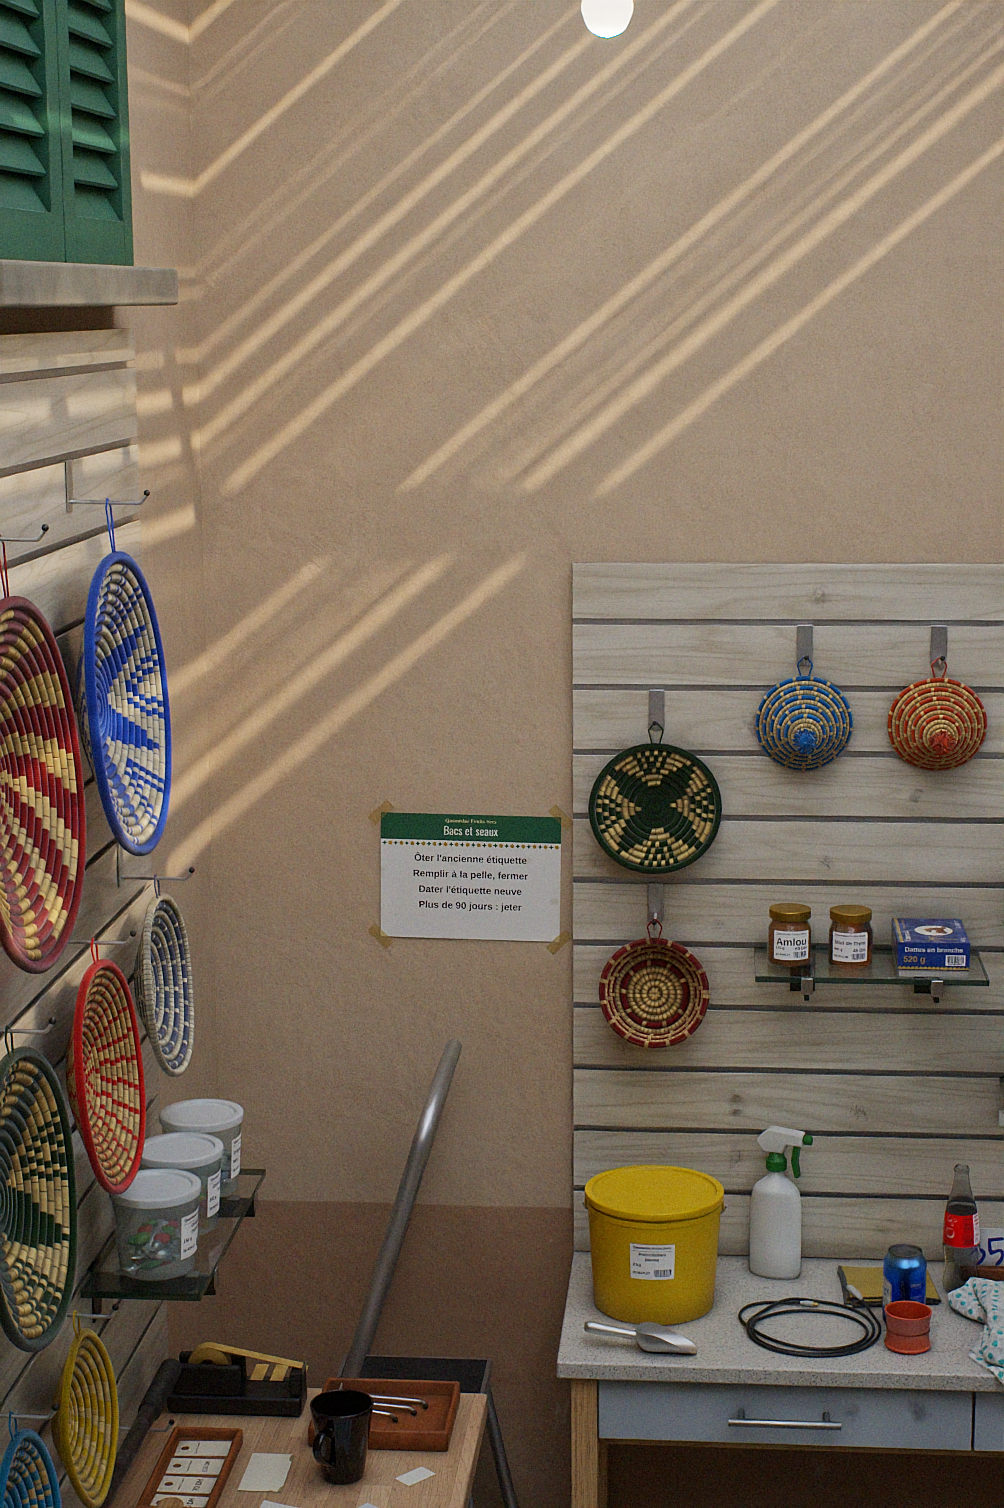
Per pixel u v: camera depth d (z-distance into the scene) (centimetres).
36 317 299.0
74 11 305.5
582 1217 409.4
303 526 394.4
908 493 385.0
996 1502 414.1
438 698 397.7
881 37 373.0
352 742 400.3
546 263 383.6
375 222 384.7
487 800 400.1
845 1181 404.3
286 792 402.8
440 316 386.4
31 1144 277.4
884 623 388.2
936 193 376.6
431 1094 367.0
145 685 325.7
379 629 396.4
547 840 400.0
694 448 386.8
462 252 384.4
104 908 327.2
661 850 392.5
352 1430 334.1
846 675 389.1
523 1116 409.1
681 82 376.8
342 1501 332.2
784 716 384.7
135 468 342.3
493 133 380.7
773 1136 395.8
